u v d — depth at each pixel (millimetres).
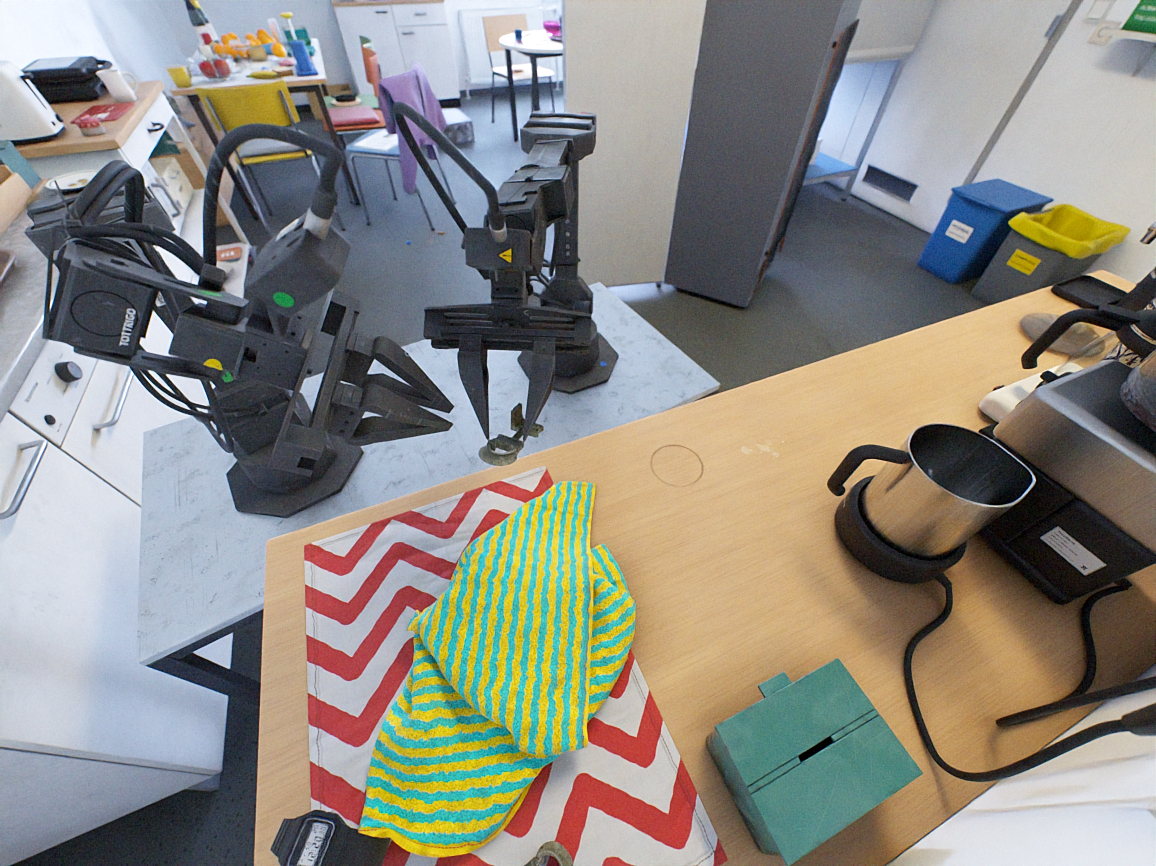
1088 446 414
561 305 851
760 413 668
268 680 431
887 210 3211
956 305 2459
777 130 1804
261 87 2368
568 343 414
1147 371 396
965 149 2689
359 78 4424
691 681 433
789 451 621
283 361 296
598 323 1072
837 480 482
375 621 466
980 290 2467
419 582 494
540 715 376
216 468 784
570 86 1768
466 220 3098
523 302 394
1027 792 339
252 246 2630
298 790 377
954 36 2581
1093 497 422
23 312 901
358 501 742
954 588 495
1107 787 287
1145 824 235
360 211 3179
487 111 4827
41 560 766
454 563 509
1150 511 389
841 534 524
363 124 3044
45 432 847
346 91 4507
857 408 676
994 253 2513
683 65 1789
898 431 647
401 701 407
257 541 693
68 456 882
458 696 412
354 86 4774
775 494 574
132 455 1054
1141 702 381
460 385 927
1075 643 458
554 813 368
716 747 372
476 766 379
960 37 2558
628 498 569
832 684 377
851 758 343
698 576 502
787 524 546
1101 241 2078
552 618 422
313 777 382
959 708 420
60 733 709
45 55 2181
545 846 353
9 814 777
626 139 1946
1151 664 446
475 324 428
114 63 2830
